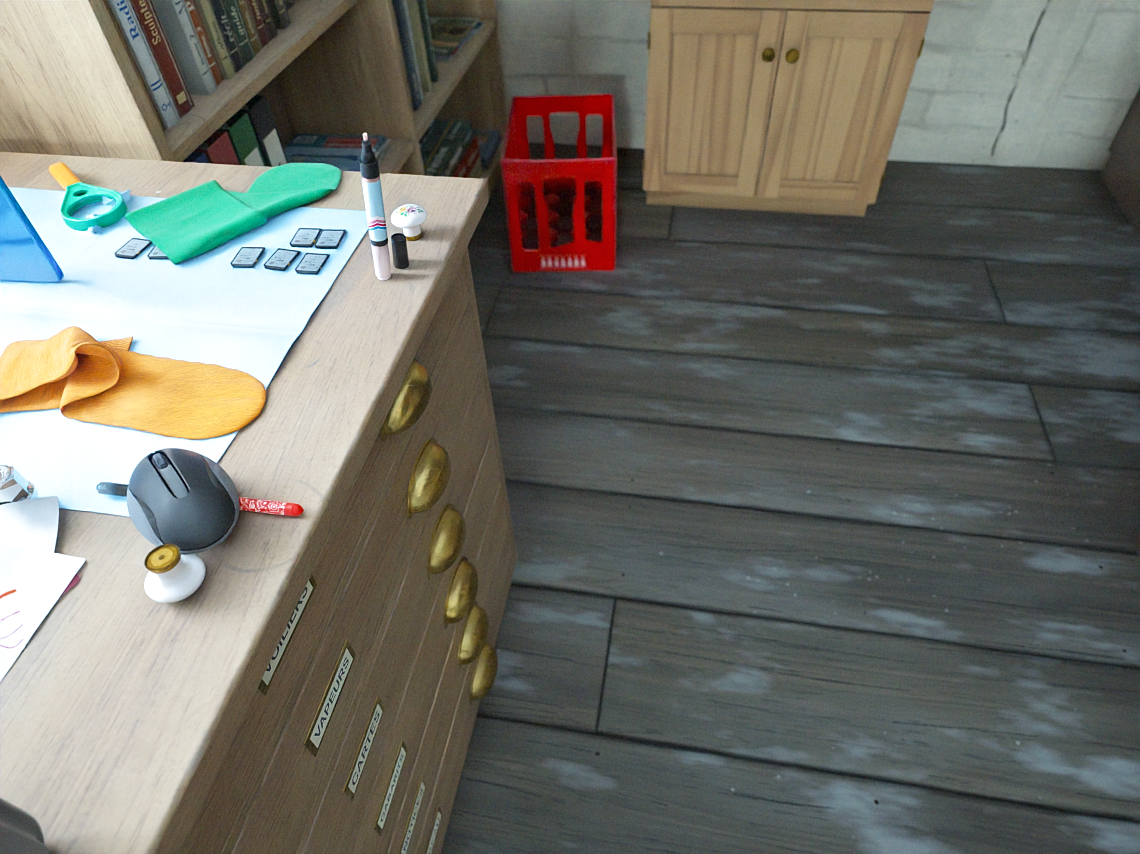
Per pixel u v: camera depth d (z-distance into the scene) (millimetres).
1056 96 2272
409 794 858
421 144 2079
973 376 1769
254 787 512
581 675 1289
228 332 624
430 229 730
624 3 2288
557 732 1224
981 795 1140
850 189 2159
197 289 670
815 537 1469
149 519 455
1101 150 2363
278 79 1646
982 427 1655
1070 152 2383
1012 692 1243
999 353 1821
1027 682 1254
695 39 1941
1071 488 1531
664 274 2096
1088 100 2271
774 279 2062
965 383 1752
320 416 555
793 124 2057
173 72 976
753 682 1271
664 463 1615
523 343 1909
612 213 1977
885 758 1177
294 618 538
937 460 1594
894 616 1346
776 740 1203
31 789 377
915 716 1221
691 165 2196
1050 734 1194
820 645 1312
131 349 611
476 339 945
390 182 797
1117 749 1175
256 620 439
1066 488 1531
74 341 578
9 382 574
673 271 2105
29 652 430
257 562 467
